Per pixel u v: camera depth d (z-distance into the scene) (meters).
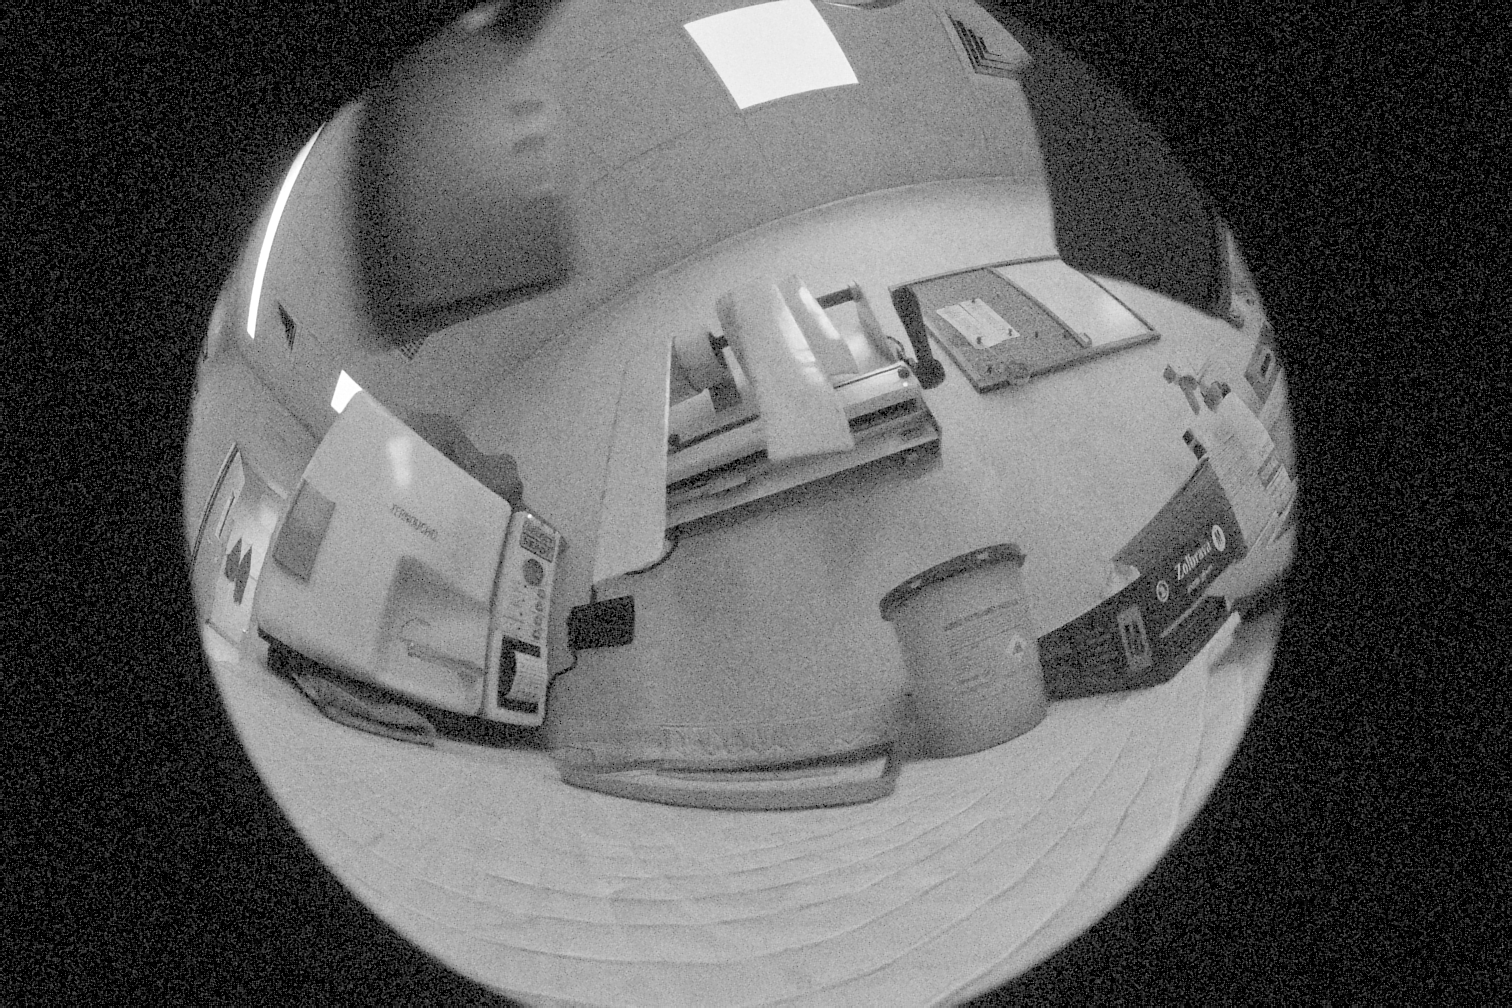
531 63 0.384
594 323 1.527
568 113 0.702
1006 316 0.512
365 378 1.434
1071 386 0.395
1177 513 0.128
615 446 0.460
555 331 1.647
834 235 1.014
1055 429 0.384
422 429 0.448
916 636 0.245
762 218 1.295
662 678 0.462
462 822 0.071
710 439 0.507
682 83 0.685
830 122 0.867
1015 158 0.786
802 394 0.315
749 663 0.427
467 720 0.328
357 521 0.230
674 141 0.938
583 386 1.115
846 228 1.021
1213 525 0.070
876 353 0.568
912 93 0.652
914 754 0.238
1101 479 0.314
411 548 0.288
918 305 0.397
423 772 0.112
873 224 0.970
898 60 0.499
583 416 0.984
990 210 0.782
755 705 0.393
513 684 0.366
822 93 0.741
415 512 0.306
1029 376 0.404
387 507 0.269
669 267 1.416
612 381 1.020
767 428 0.305
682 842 0.110
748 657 0.432
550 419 1.105
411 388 1.657
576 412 1.024
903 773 0.186
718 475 0.519
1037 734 0.138
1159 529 0.155
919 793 0.131
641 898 0.053
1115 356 0.362
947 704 0.201
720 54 0.560
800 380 0.327
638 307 1.341
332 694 0.111
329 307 0.875
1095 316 0.407
